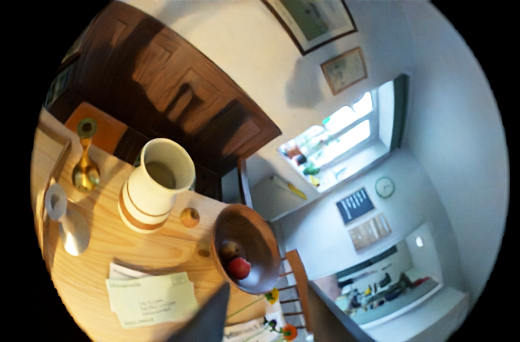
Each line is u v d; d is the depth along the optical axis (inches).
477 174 11.68
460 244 21.92
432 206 42.50
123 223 8.80
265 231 22.35
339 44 20.87
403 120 41.95
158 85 18.87
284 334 13.73
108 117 14.52
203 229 17.05
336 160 74.55
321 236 73.54
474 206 14.06
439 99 20.28
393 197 58.02
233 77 24.48
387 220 56.45
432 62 13.45
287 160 47.98
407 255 107.58
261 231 22.33
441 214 37.57
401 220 51.88
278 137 40.61
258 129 35.02
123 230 8.49
